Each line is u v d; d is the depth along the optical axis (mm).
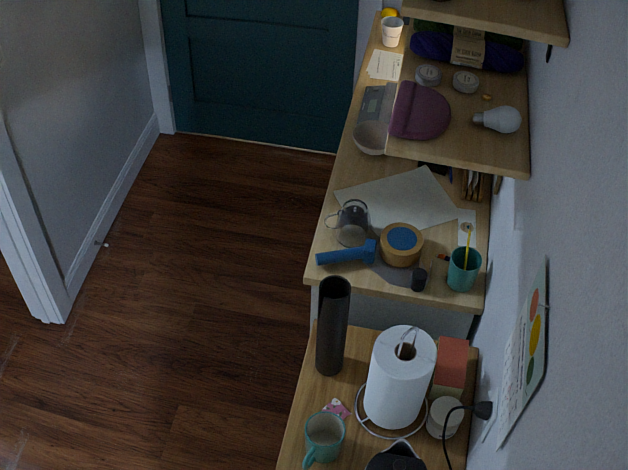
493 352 1460
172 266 2934
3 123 2025
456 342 1598
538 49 1450
